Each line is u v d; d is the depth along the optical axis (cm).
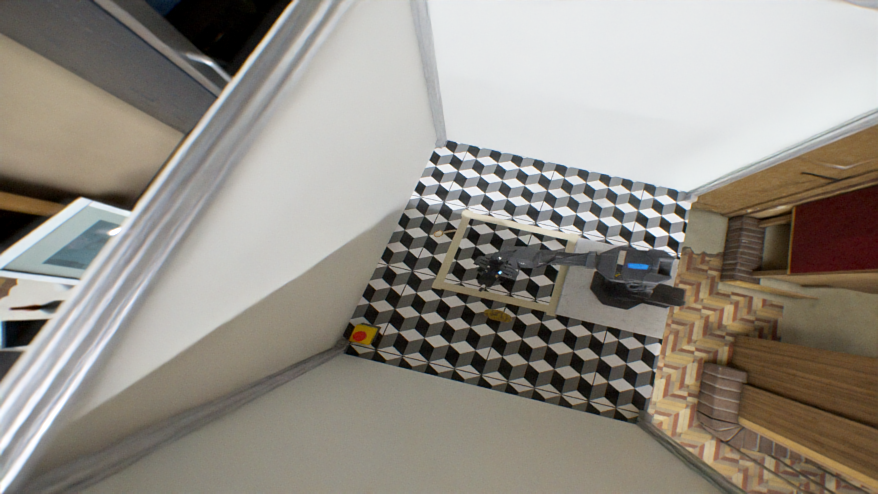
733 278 174.9
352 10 38.8
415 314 85.3
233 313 39.2
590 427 69.6
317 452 38.6
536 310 86.6
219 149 26.3
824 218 142.1
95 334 22.6
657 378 168.3
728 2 41.9
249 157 32.4
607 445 61.7
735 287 183.4
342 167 50.6
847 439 112.6
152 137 77.8
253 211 35.8
